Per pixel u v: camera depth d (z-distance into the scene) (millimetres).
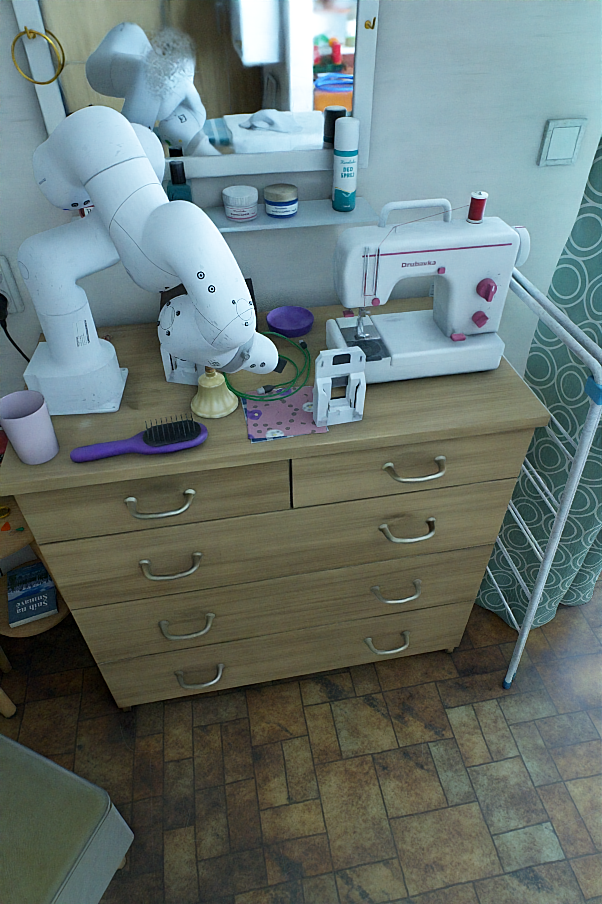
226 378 1050
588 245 975
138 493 934
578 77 1068
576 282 1016
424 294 1314
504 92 1062
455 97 1052
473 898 1164
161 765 1353
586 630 1611
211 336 653
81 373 940
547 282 1354
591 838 1241
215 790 1313
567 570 1358
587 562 1460
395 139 1081
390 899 1164
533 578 1428
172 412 984
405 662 1542
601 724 1419
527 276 1333
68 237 851
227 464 913
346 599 1257
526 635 1347
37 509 917
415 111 1056
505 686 1478
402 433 940
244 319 654
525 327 1429
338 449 936
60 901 931
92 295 1173
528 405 994
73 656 1559
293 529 1066
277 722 1426
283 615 1253
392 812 1279
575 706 1453
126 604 1124
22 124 958
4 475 871
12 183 1013
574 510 1243
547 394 1154
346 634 1357
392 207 920
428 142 1096
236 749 1379
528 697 1470
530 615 1243
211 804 1292
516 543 1400
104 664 1251
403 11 951
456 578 1283
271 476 964
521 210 1222
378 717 1434
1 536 1166
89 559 1018
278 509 1022
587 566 1469
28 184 1018
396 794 1306
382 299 953
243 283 664
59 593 1457
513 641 1587
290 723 1424
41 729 1416
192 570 1034
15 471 877
